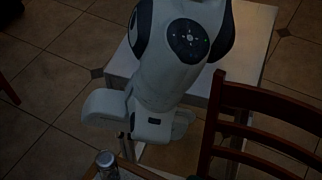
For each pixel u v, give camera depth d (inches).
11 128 79.23
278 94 39.04
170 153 73.94
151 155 73.85
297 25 94.71
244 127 43.66
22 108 82.36
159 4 24.36
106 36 95.28
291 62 87.18
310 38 91.70
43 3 104.58
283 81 83.82
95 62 89.89
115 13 100.62
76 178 71.52
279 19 96.36
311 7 98.67
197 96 45.03
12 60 91.50
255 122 77.51
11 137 77.85
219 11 26.03
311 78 84.00
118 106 27.51
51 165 73.45
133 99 25.30
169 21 22.29
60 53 92.26
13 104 83.15
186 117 29.17
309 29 93.64
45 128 78.85
